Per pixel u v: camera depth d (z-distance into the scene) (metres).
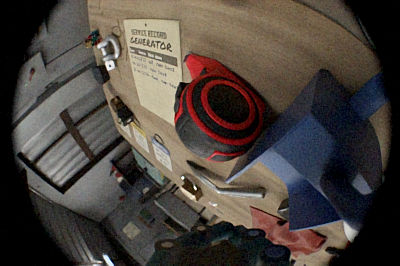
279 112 0.176
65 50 1.376
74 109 2.123
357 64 0.089
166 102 0.305
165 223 3.902
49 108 0.364
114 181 3.734
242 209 0.381
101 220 4.003
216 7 0.145
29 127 0.310
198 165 0.378
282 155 0.095
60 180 2.336
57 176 2.239
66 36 1.276
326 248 0.245
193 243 0.097
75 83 0.416
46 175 1.976
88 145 2.735
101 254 2.458
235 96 0.163
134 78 0.331
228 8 0.139
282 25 0.119
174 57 0.225
